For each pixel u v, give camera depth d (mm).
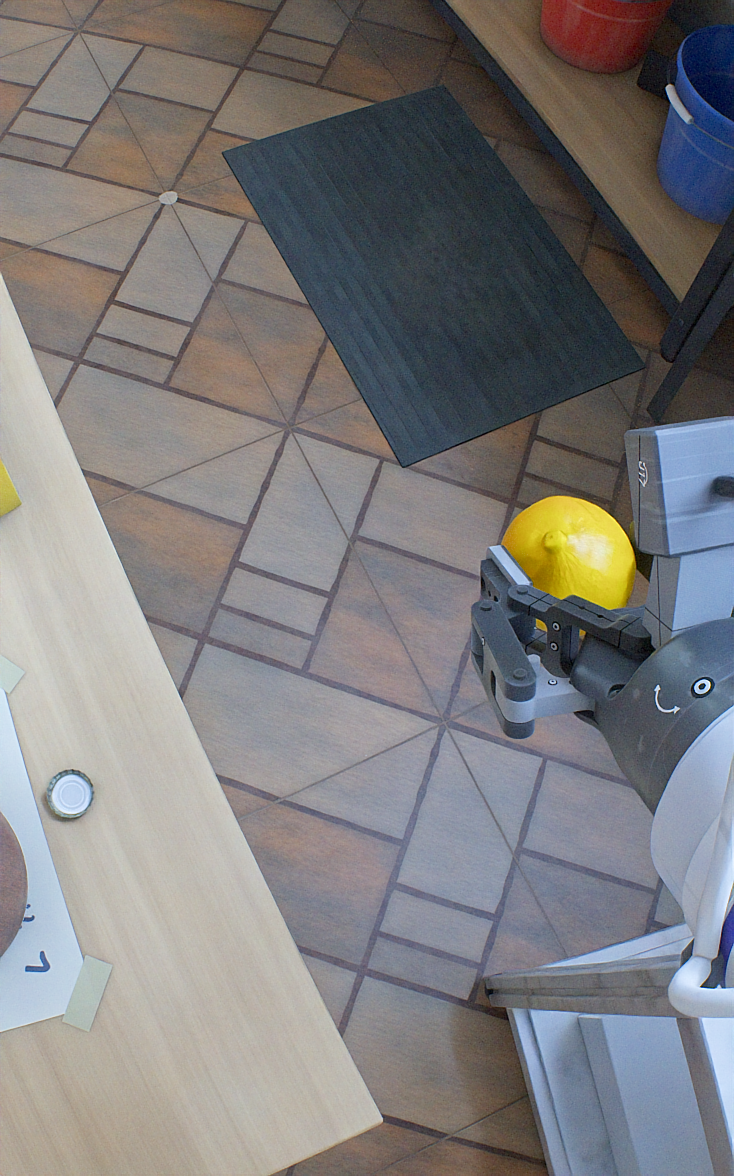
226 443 1651
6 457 763
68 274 1757
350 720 1500
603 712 377
